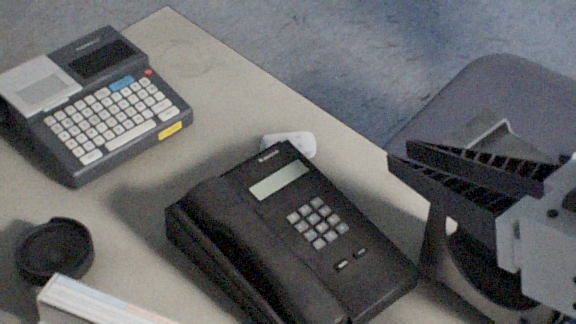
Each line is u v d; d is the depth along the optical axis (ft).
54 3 8.385
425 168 2.117
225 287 3.339
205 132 3.896
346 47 8.122
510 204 1.987
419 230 3.596
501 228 1.902
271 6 8.451
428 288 3.423
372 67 7.966
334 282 3.288
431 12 8.466
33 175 3.716
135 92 3.867
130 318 3.117
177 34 4.290
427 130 5.291
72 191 3.669
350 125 7.513
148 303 3.344
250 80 4.108
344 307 3.239
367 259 3.357
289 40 8.158
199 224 3.357
